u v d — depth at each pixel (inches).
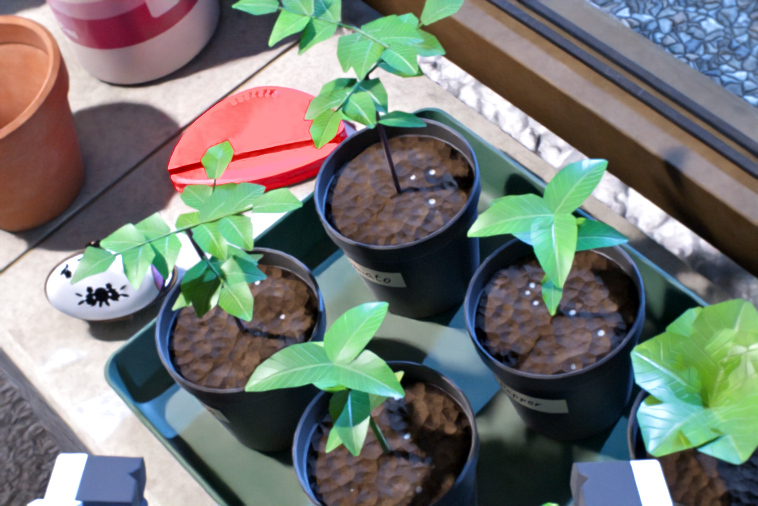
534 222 22.42
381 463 23.57
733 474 22.12
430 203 26.25
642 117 27.53
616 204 29.66
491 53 29.67
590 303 24.54
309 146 30.38
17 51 30.83
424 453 23.44
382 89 24.06
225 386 25.04
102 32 31.69
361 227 26.20
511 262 25.19
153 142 32.01
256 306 25.85
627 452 25.31
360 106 23.76
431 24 31.01
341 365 21.39
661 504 9.91
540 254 22.06
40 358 29.29
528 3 29.59
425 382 24.30
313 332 24.85
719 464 22.23
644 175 27.84
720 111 27.24
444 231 25.57
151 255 22.42
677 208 27.63
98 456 10.35
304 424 23.97
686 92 27.66
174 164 30.89
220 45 33.30
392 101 31.26
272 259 26.17
